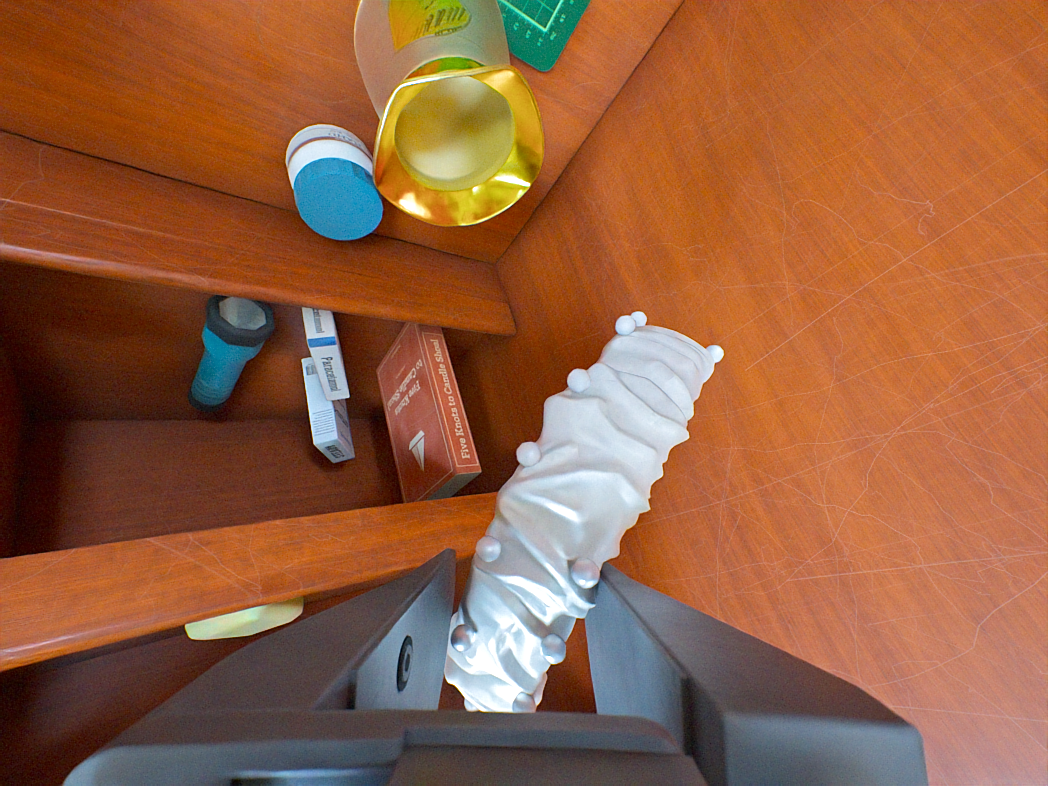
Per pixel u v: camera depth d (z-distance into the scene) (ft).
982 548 0.709
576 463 0.348
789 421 0.897
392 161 0.871
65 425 1.503
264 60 0.956
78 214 0.964
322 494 1.799
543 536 0.346
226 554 0.810
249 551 0.829
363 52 0.861
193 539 0.796
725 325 0.995
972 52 0.731
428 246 1.483
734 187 0.988
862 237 0.818
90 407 1.481
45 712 1.221
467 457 1.302
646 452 0.349
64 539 1.378
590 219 1.302
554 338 1.413
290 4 0.895
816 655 0.869
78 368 1.323
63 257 0.914
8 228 0.888
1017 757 0.693
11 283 1.056
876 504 0.798
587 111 1.238
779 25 0.934
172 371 1.431
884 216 0.797
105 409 1.508
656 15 1.091
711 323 1.019
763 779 0.174
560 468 0.349
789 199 0.906
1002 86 0.707
